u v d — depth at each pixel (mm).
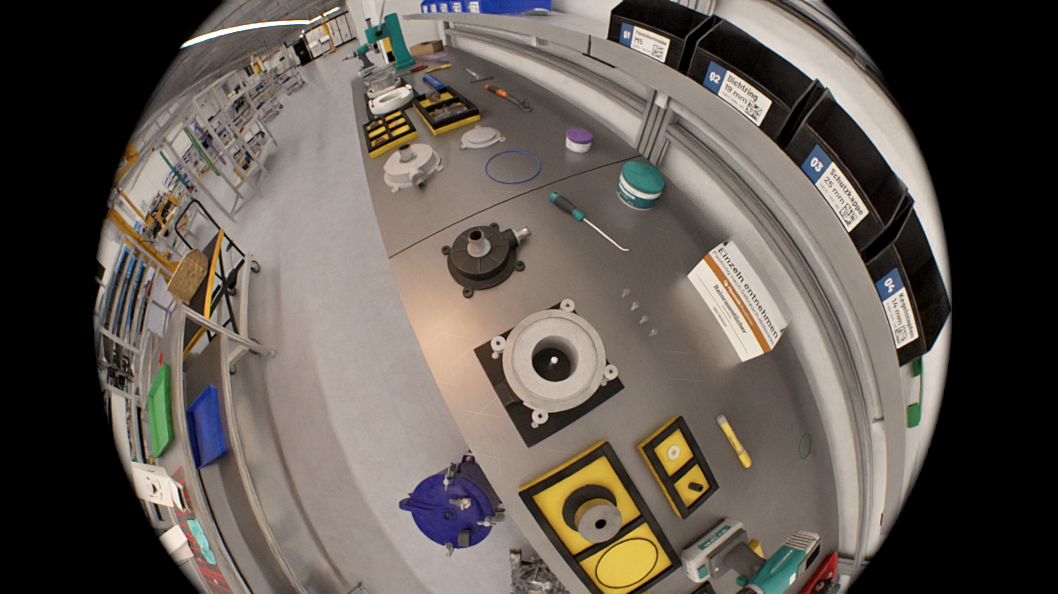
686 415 398
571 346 365
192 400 704
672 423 369
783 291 468
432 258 520
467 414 412
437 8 575
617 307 475
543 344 388
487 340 457
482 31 938
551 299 483
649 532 301
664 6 203
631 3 200
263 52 5922
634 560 281
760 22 132
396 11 978
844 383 275
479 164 624
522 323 364
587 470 350
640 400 413
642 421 400
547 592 689
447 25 1080
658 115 510
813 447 325
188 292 798
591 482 343
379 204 587
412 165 585
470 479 824
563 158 629
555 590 697
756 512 298
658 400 411
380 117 726
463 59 1026
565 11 511
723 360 430
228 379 815
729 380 415
